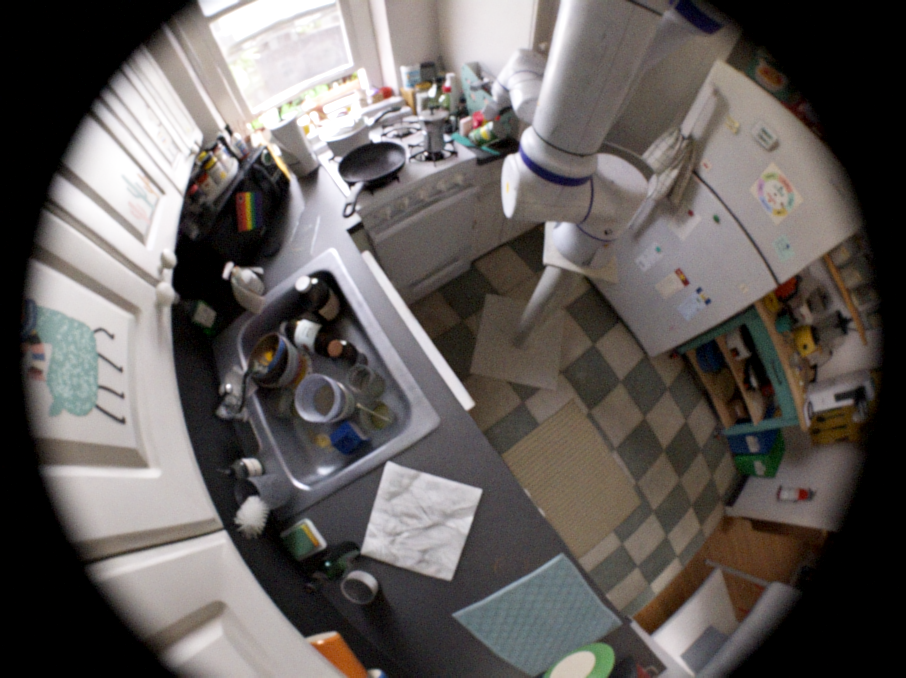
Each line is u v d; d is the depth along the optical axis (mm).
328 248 789
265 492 472
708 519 1158
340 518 555
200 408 525
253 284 695
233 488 483
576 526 1279
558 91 261
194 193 455
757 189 387
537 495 1354
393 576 506
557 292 926
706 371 1329
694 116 417
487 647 418
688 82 433
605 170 458
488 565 515
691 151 549
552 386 1538
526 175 460
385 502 567
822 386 433
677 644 599
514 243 1857
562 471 1393
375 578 503
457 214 1158
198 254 595
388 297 727
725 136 381
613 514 1283
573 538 1254
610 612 422
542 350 1605
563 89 252
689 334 1089
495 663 389
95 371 87
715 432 1346
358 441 661
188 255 589
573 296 1724
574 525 1282
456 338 1652
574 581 477
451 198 986
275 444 613
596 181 467
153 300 212
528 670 362
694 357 1392
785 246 377
